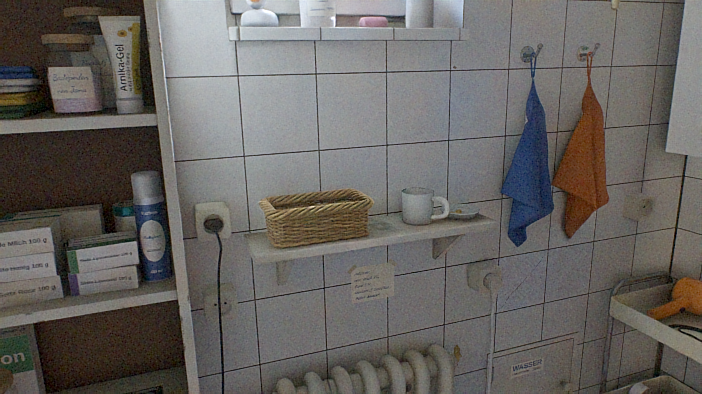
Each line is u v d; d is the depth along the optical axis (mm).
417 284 1153
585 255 1317
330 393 1032
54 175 844
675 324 1241
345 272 1082
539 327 1318
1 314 667
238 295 1009
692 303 1272
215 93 909
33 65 799
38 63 801
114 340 938
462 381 1266
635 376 1499
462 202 1147
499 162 1158
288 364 1083
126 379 954
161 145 676
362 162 1039
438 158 1099
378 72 1009
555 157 1213
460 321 1223
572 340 1368
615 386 1477
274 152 971
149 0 633
